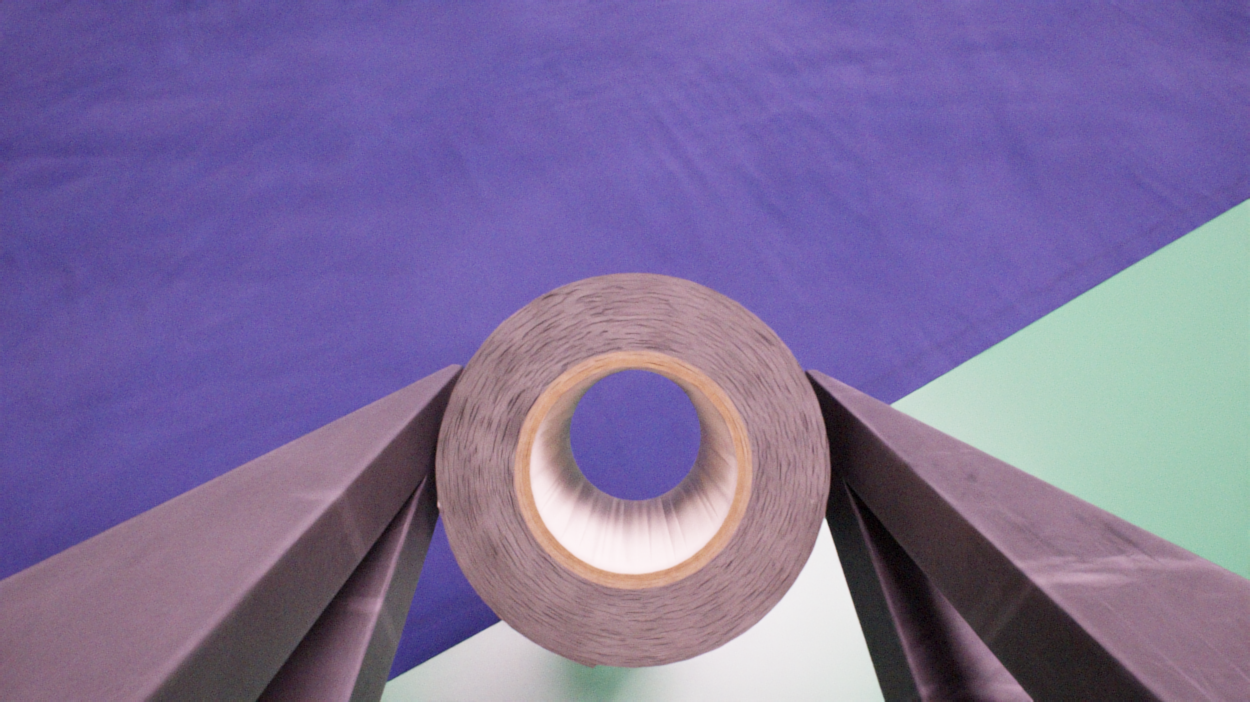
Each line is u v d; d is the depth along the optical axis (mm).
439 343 240
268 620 51
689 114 322
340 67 323
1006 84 356
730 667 188
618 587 82
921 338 257
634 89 330
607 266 265
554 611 82
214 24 334
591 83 330
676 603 82
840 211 293
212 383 224
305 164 285
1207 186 321
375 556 76
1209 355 264
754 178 300
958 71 359
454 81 323
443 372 91
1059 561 54
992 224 295
